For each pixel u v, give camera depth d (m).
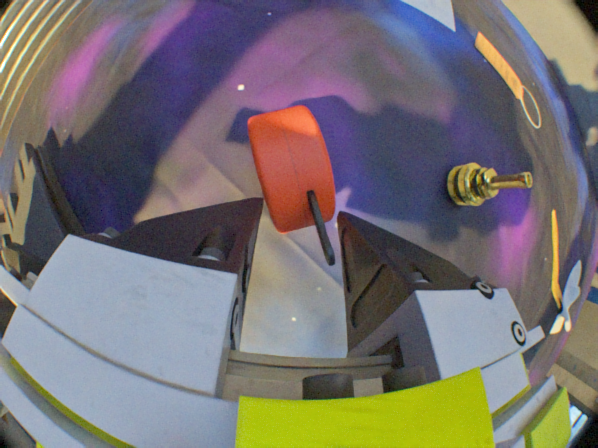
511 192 0.151
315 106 0.145
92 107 0.140
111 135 0.143
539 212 0.153
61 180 0.145
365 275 0.064
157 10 0.130
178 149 0.146
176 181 0.148
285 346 0.159
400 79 0.142
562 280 0.164
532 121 0.143
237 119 0.145
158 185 0.148
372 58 0.141
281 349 0.159
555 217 0.154
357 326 0.063
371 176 0.149
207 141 0.146
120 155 0.145
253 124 0.089
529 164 0.148
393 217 0.152
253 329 0.158
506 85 0.140
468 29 0.133
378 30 0.138
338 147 0.147
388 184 0.150
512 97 0.141
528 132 0.144
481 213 0.152
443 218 0.152
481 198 0.120
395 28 0.137
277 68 0.142
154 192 0.148
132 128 0.144
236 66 0.141
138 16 0.130
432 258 0.062
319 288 0.155
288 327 0.158
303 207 0.093
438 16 0.132
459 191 0.133
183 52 0.138
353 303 0.069
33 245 0.104
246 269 0.056
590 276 0.172
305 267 0.154
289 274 0.154
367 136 0.147
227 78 0.142
